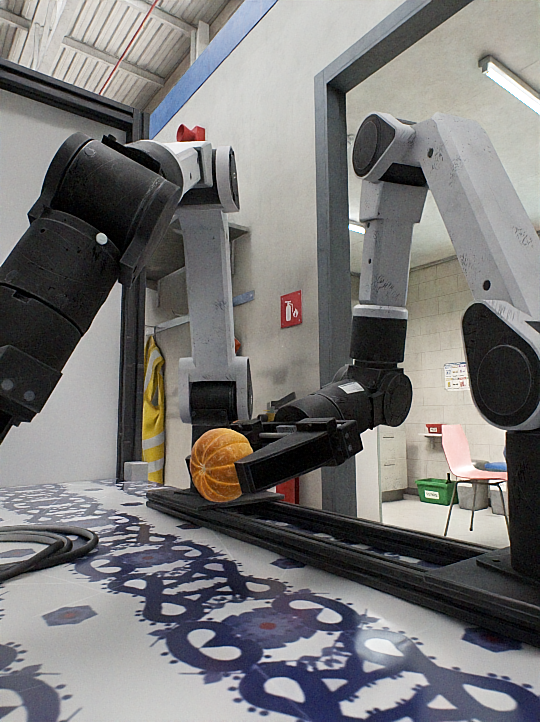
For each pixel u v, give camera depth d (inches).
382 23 58.57
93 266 11.21
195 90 98.31
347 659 10.27
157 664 10.12
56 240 10.85
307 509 22.40
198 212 22.76
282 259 71.70
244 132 82.52
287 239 71.04
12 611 12.93
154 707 8.62
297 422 16.41
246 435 17.88
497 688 9.15
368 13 60.79
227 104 87.80
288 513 23.30
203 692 9.08
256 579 15.32
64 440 38.55
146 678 9.58
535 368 11.22
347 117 111.36
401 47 60.43
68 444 38.70
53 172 11.44
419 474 216.94
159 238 13.49
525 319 12.31
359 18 62.02
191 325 24.76
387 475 200.60
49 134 40.19
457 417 203.92
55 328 10.63
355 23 62.55
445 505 192.60
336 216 64.75
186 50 448.81
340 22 64.86
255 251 77.51
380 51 60.37
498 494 174.63
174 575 15.76
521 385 11.52
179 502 23.60
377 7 59.62
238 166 83.36
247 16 83.89
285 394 69.08
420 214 20.04
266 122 77.39
